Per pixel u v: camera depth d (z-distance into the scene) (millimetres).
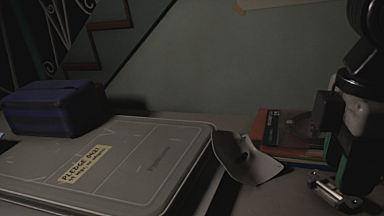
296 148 765
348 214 615
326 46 1038
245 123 987
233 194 715
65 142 881
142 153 768
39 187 710
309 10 1008
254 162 771
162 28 1248
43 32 2185
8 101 907
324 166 730
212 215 669
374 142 290
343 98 318
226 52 1188
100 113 985
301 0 1002
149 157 747
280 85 1165
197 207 640
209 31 1176
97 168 741
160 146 783
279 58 1119
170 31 1240
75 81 956
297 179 725
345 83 303
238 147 787
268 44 1111
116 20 1289
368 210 616
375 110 277
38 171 770
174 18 1208
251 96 1233
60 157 813
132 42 1309
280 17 1053
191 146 760
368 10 261
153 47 1306
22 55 2051
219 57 1209
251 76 1194
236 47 1163
